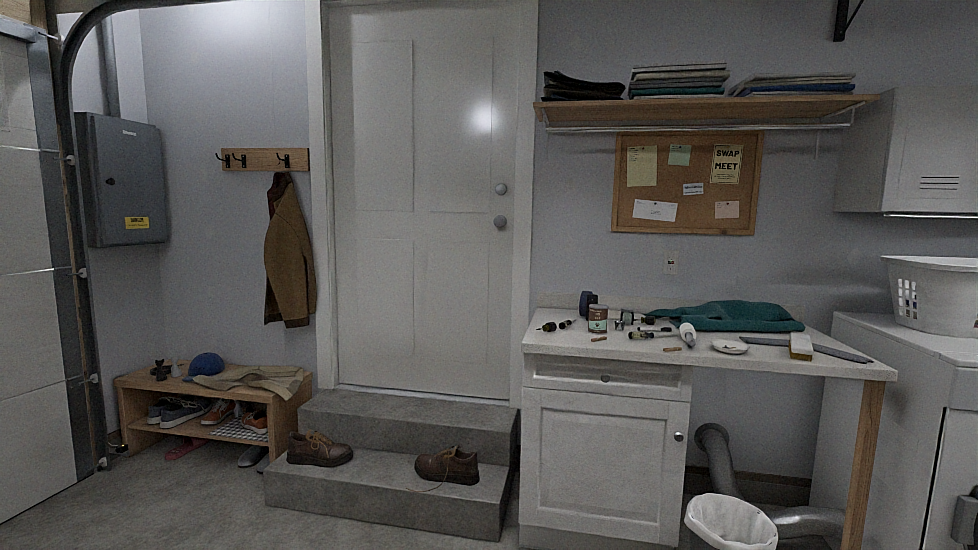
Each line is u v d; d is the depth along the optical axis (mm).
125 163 2306
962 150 1578
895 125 1606
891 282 1720
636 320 1961
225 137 2463
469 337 2401
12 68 1887
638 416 1633
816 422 2089
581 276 2202
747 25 1928
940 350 1376
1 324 1890
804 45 1899
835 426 1864
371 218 2420
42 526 1919
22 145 1933
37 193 1994
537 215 2203
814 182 1960
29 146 1957
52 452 2100
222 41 2391
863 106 1778
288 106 2370
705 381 2158
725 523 1720
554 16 2067
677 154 2036
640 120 2058
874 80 1869
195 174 2529
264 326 2577
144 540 1852
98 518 1975
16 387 1952
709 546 1546
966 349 1392
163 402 2545
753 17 1920
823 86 1646
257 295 2558
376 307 2479
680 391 1594
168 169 2557
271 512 2037
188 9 2403
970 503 1307
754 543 1637
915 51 1829
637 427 1641
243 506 2073
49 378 2074
